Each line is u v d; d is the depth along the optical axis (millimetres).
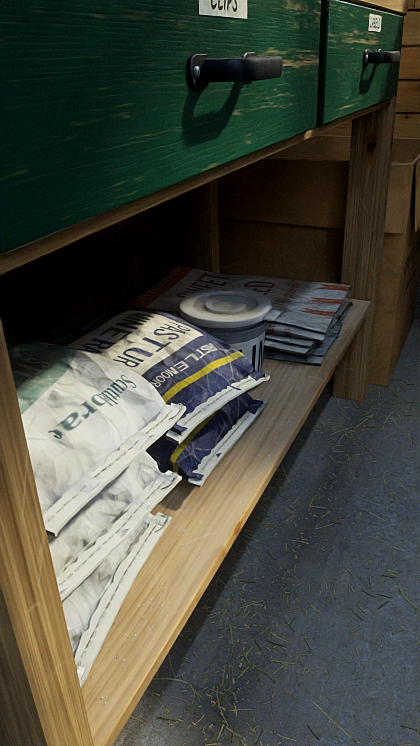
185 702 819
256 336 979
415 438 1358
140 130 376
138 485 668
